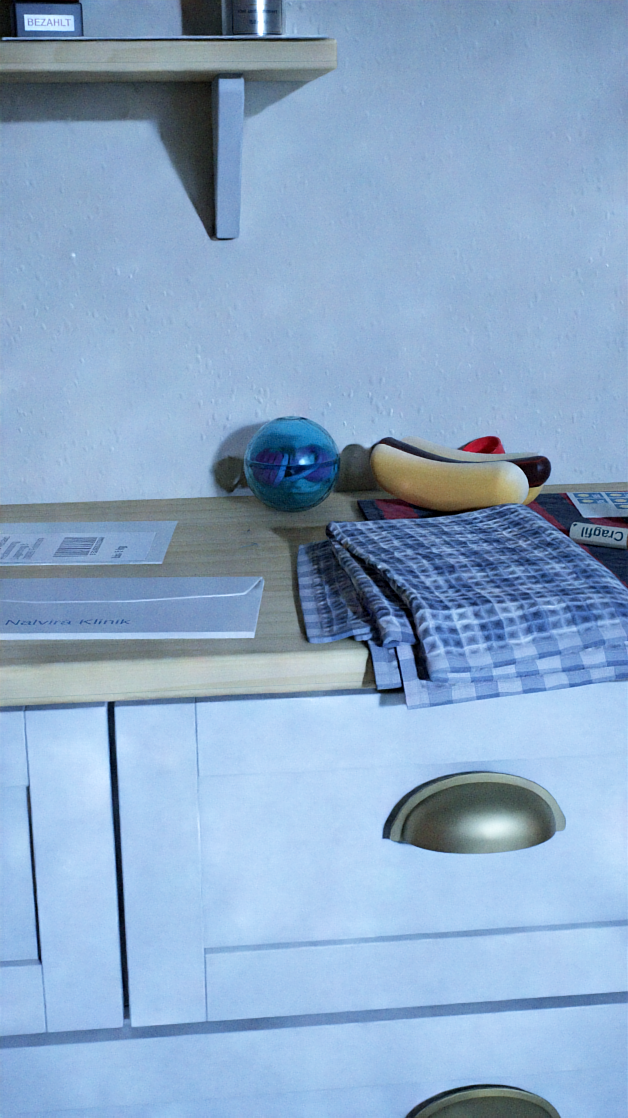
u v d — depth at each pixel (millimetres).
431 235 1153
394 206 1144
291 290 1152
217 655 808
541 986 886
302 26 1102
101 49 950
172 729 817
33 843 827
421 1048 888
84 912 840
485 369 1185
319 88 1115
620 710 844
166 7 1088
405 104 1124
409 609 824
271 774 839
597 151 1150
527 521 964
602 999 900
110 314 1142
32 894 843
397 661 808
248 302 1151
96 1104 874
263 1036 874
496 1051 895
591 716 843
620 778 864
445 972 877
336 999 873
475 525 976
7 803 827
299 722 825
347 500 1164
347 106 1120
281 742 827
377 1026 881
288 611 883
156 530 1074
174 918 848
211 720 819
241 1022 881
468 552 907
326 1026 878
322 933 870
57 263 1127
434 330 1172
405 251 1154
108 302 1139
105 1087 872
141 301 1142
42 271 1127
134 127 1107
